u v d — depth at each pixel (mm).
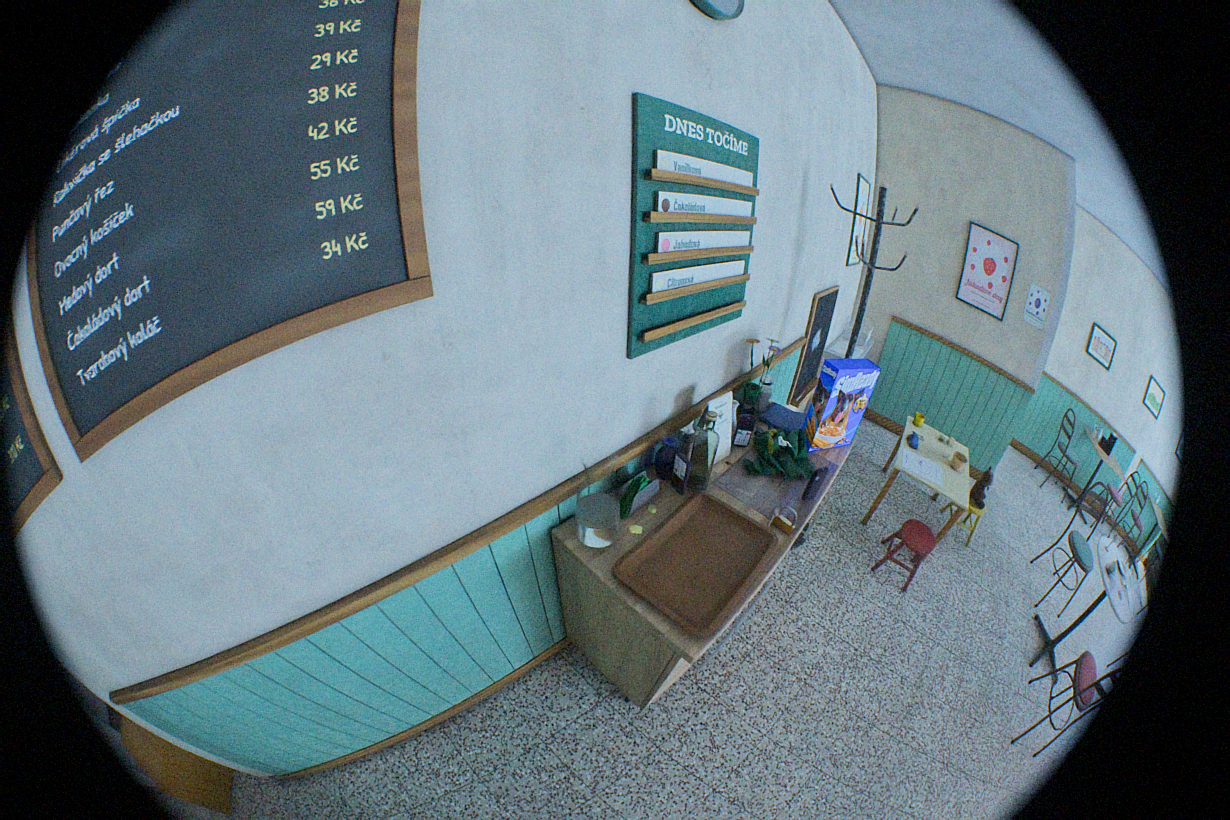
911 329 2107
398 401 497
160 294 192
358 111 267
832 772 684
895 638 1124
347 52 207
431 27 251
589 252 608
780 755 824
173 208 162
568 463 827
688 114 571
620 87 469
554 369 678
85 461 128
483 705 1081
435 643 771
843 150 1223
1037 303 1106
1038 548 1142
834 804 547
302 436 409
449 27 264
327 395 416
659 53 466
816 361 2031
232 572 366
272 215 265
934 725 649
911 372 2219
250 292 285
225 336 279
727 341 1092
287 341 337
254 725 409
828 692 1008
